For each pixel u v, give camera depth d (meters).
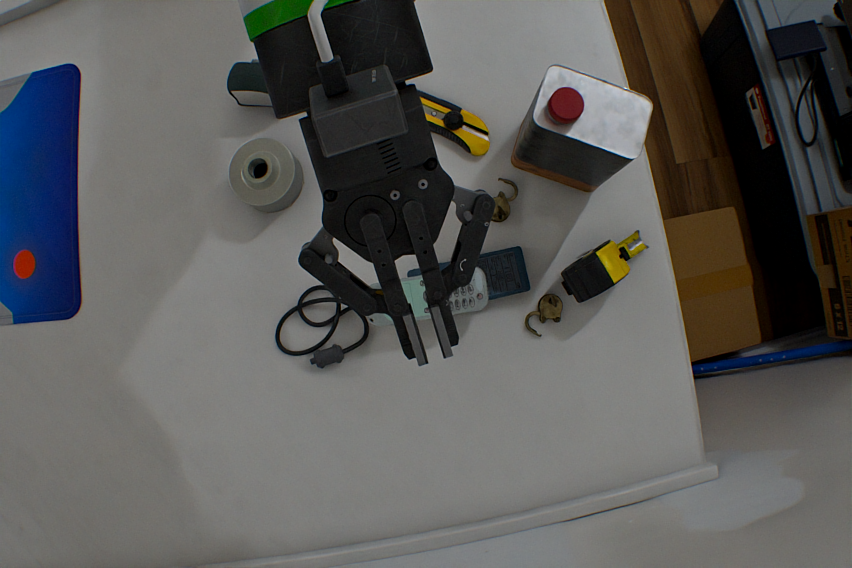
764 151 1.522
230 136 0.831
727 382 1.399
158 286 0.824
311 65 0.371
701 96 1.765
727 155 1.760
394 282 0.447
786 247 1.525
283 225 0.828
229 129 0.831
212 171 0.830
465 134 0.817
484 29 0.838
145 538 0.813
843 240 1.211
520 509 0.818
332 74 0.327
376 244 0.434
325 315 0.825
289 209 0.829
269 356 0.823
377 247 0.435
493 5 0.839
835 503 0.597
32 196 0.825
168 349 0.822
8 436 0.816
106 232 0.826
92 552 0.812
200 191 0.829
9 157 0.827
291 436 0.819
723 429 1.027
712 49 1.657
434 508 0.818
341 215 0.433
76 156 0.828
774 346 1.651
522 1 0.839
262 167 0.830
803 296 1.748
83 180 0.828
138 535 0.813
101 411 0.818
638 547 0.655
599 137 0.642
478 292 0.772
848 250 1.200
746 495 0.706
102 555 0.812
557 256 0.829
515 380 0.824
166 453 0.817
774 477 0.733
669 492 0.796
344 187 0.410
